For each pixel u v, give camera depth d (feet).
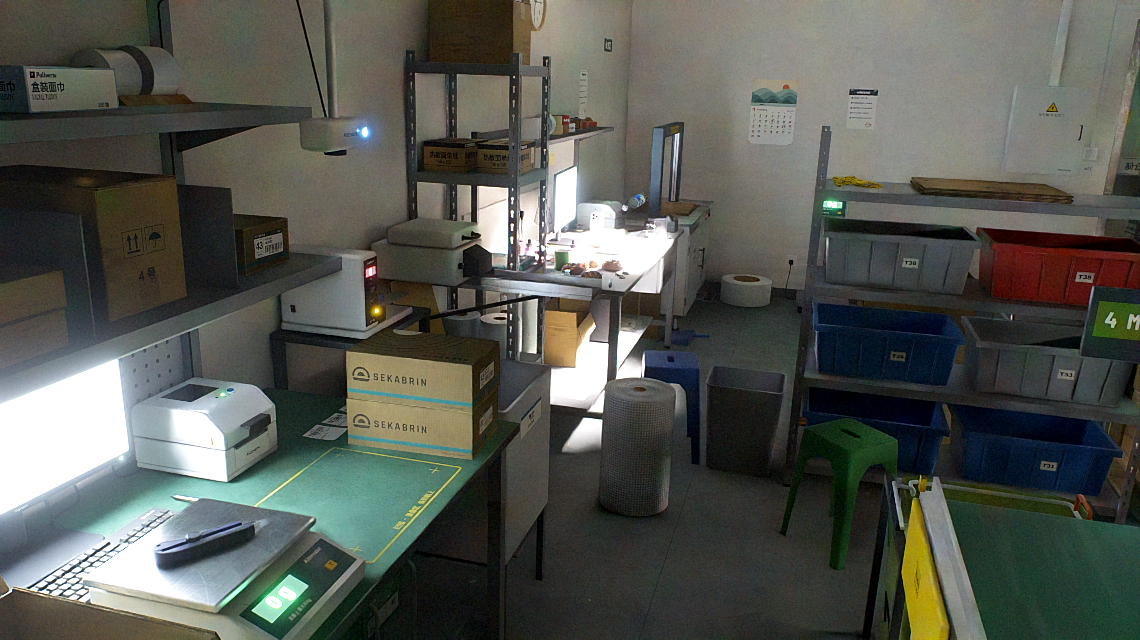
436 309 11.050
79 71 4.927
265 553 4.903
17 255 4.459
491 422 7.462
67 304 4.452
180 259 5.252
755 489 12.406
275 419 6.954
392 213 10.765
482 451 7.169
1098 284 10.896
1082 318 10.875
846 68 21.643
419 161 11.351
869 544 11.019
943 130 21.404
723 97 22.629
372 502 6.264
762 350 18.846
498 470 7.748
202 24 7.142
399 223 10.979
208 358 7.656
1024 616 5.161
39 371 4.071
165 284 5.150
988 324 12.481
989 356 11.463
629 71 23.115
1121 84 20.127
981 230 11.976
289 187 8.577
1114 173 20.616
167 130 4.982
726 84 22.525
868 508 11.957
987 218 21.646
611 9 20.510
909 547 6.629
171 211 5.135
